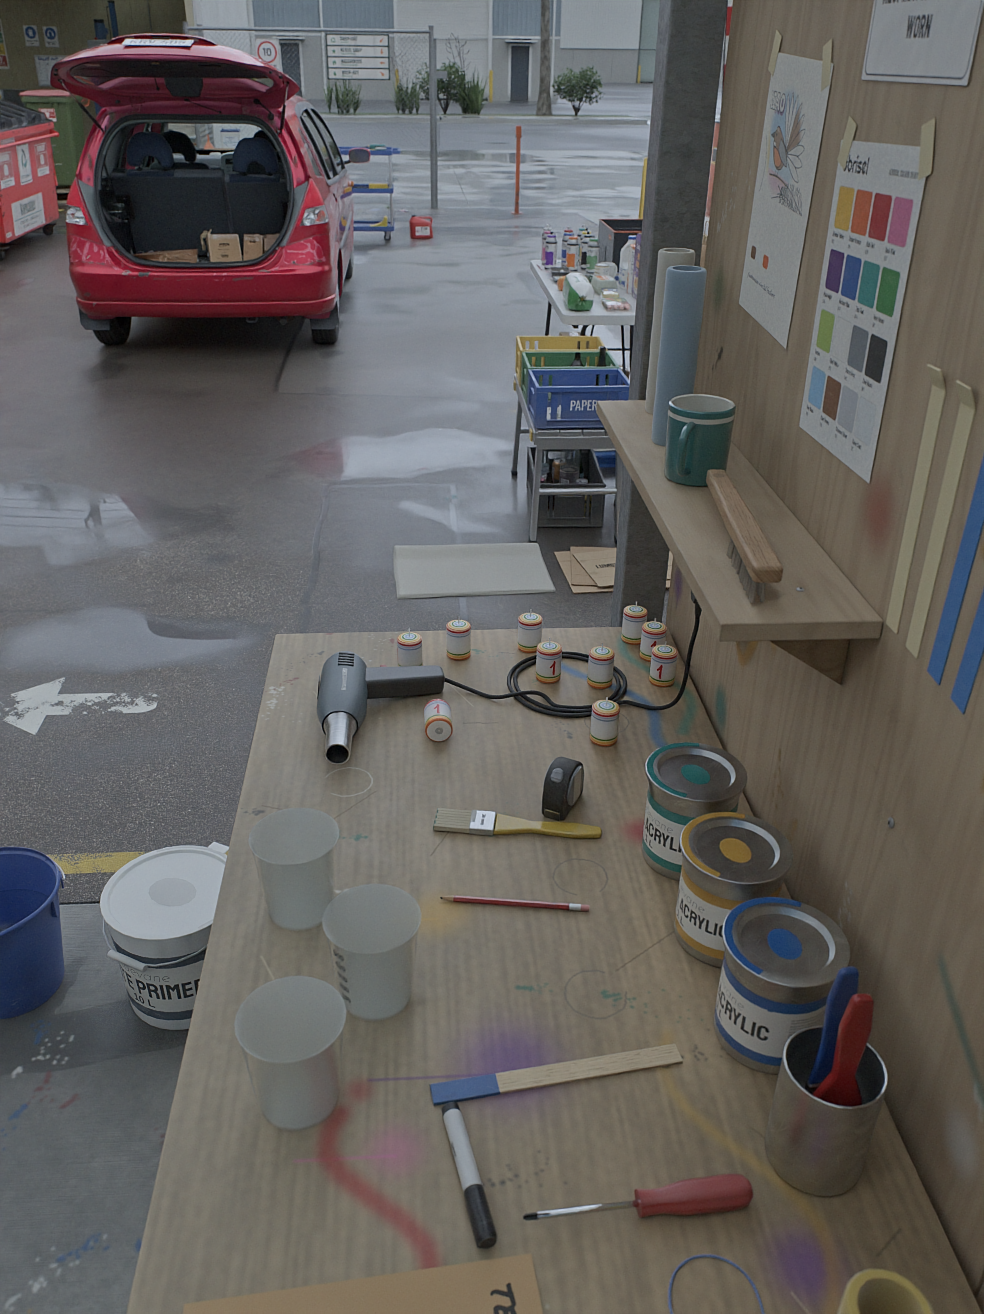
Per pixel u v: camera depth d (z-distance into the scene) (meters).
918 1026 0.970
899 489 0.983
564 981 1.146
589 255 5.689
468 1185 0.920
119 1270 1.771
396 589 4.032
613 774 1.477
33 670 3.476
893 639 1.003
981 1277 0.872
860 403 1.061
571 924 1.221
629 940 1.200
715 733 1.571
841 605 1.046
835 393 1.123
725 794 1.226
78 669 3.485
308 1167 0.951
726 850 1.147
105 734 3.156
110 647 3.616
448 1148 0.969
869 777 1.063
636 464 1.401
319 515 4.668
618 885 1.279
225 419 5.867
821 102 1.143
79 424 5.759
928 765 0.939
